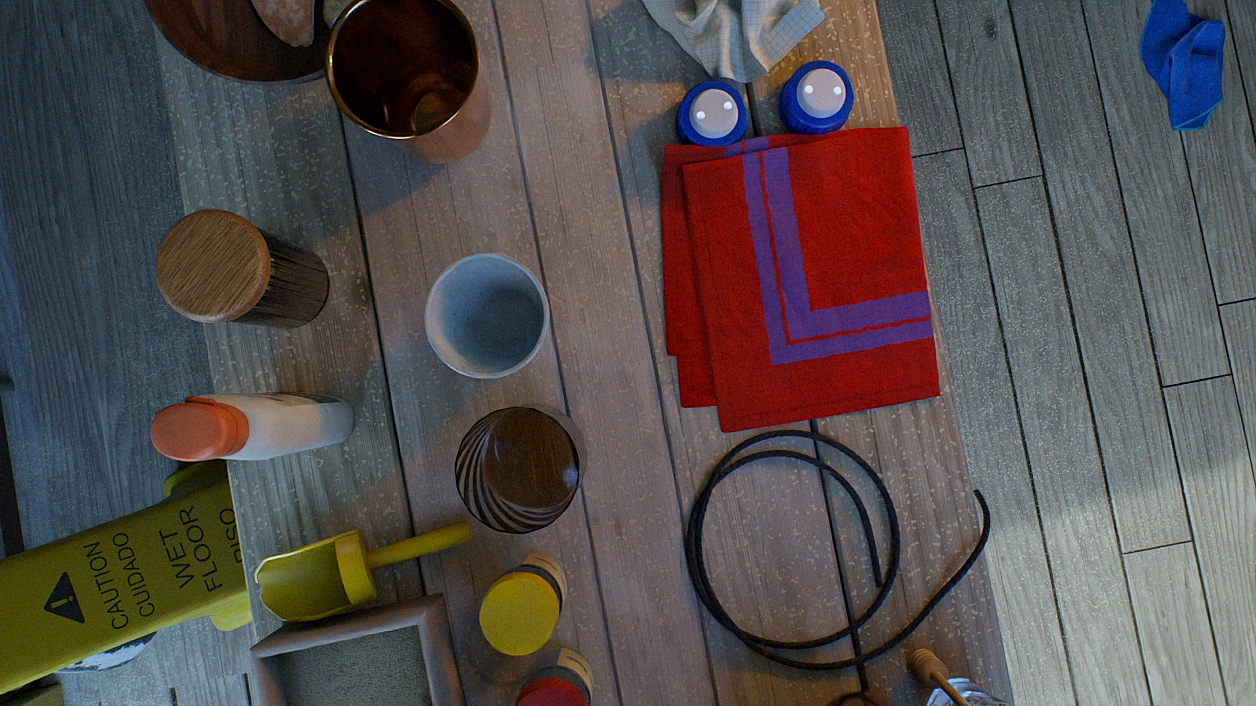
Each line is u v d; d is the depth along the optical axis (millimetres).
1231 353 1509
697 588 579
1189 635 1492
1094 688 1487
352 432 584
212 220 482
